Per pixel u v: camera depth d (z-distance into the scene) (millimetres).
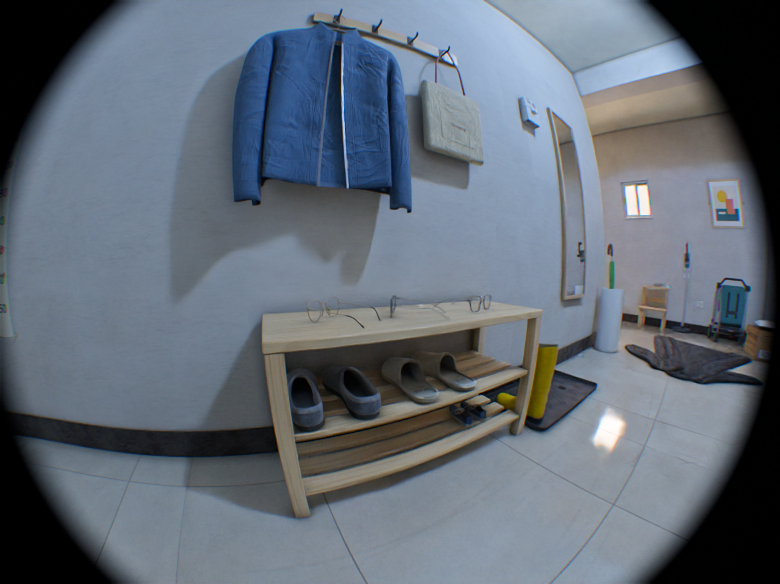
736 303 859
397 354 874
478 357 909
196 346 602
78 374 406
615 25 666
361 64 644
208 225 591
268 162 545
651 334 1729
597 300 1653
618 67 1023
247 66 486
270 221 663
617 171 2295
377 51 649
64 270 375
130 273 499
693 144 1132
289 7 548
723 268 1085
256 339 675
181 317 579
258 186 553
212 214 592
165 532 280
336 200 736
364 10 670
